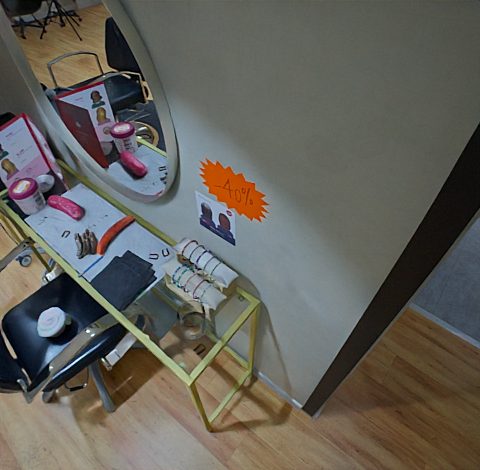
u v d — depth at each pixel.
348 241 0.685
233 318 1.427
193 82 0.693
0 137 1.248
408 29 0.391
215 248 1.116
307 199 0.686
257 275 1.039
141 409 1.612
